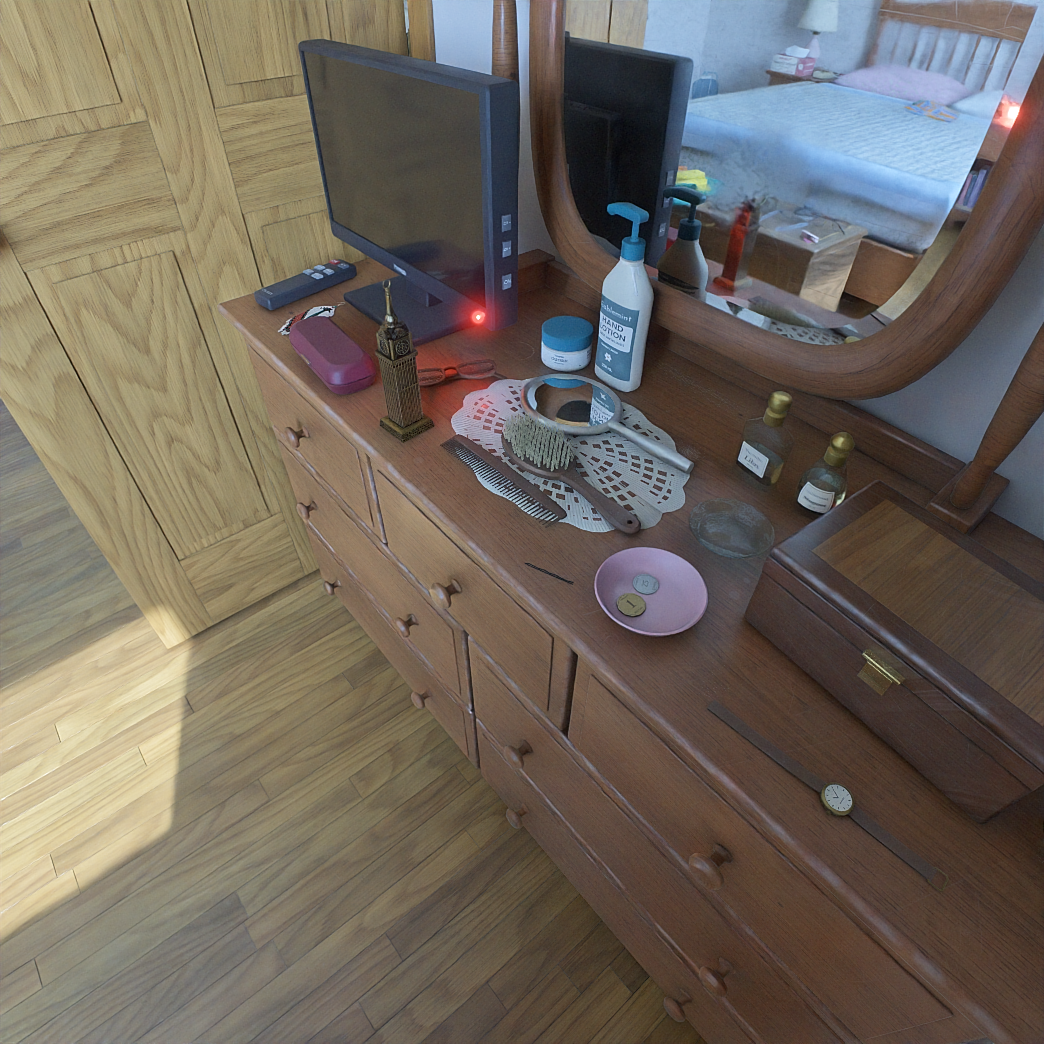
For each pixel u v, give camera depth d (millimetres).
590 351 842
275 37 925
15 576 1609
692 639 544
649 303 729
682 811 564
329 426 852
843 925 447
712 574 596
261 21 901
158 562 1306
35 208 850
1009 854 417
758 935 567
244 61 917
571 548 617
